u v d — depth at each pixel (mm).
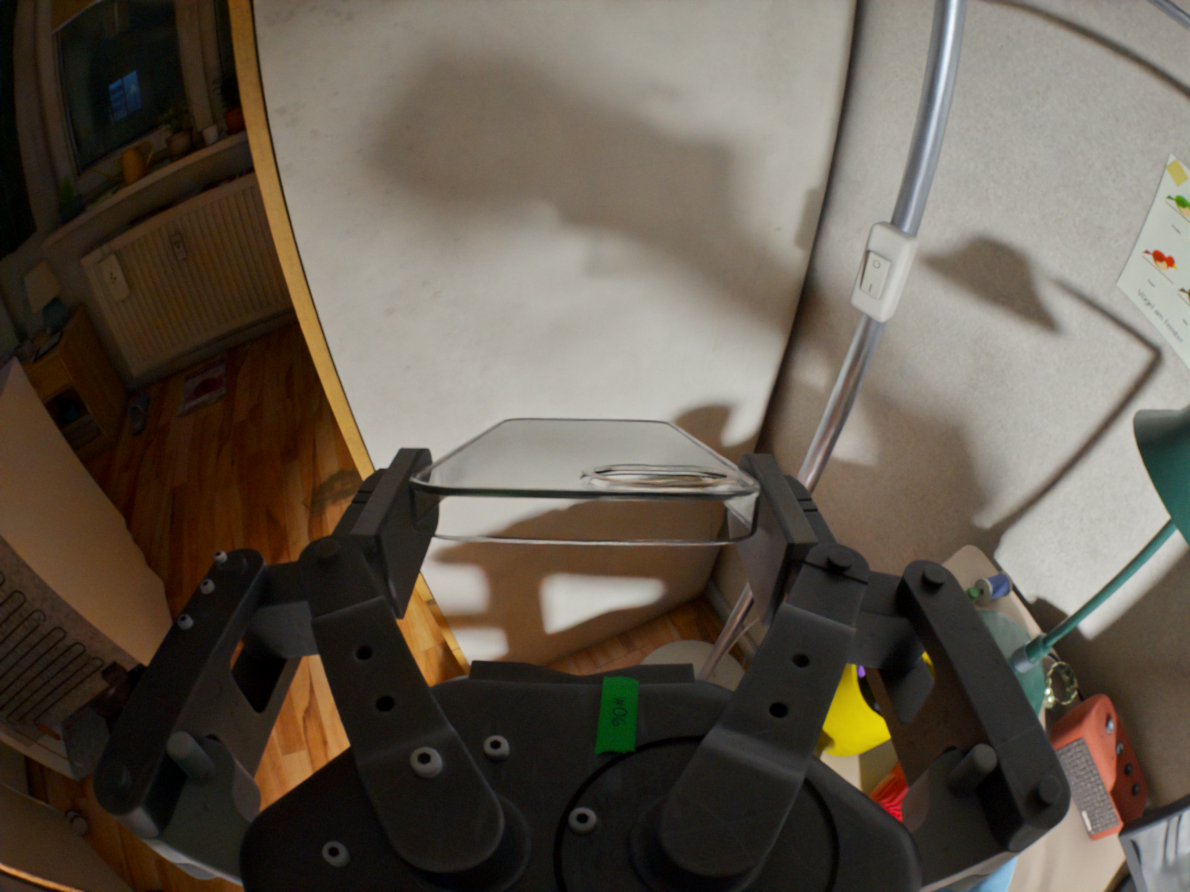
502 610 880
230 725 65
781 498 108
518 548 770
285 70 246
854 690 301
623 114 389
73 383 1276
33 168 840
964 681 63
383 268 400
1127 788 215
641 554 957
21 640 522
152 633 933
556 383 581
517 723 62
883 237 314
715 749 51
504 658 1025
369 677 60
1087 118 219
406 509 109
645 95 382
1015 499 450
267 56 231
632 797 53
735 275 581
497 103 341
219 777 53
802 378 738
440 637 1179
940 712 66
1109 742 254
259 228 1572
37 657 563
